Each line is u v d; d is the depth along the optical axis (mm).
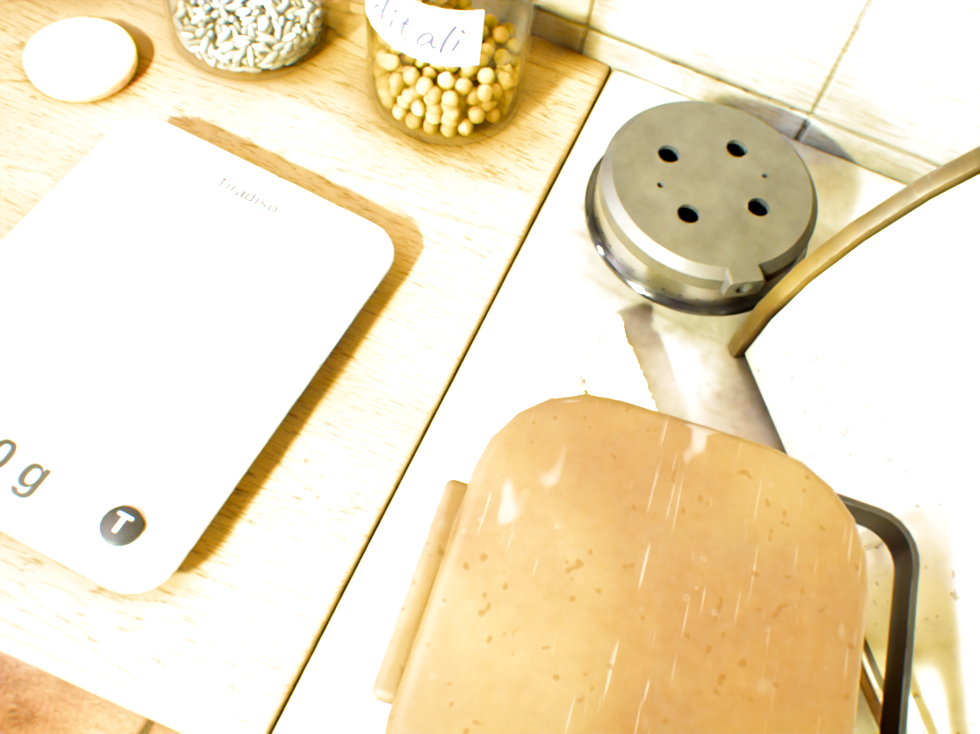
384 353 504
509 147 583
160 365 464
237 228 507
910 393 427
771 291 490
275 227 510
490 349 514
